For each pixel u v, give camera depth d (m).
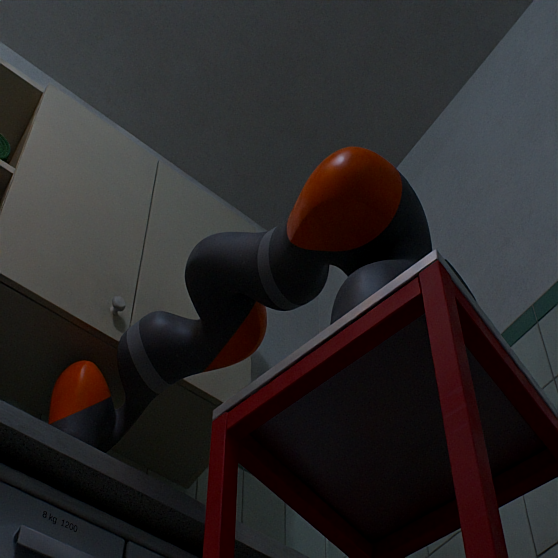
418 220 1.278
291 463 1.086
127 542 1.151
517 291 2.006
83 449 1.134
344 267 1.299
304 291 1.413
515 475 1.076
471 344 0.915
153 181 2.145
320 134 2.739
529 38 2.400
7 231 1.706
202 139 2.752
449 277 0.882
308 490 1.109
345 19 2.497
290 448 1.068
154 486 1.181
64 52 2.565
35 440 1.092
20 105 2.102
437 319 0.829
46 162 1.905
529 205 2.096
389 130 2.729
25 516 1.063
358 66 2.591
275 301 1.453
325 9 2.479
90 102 2.670
